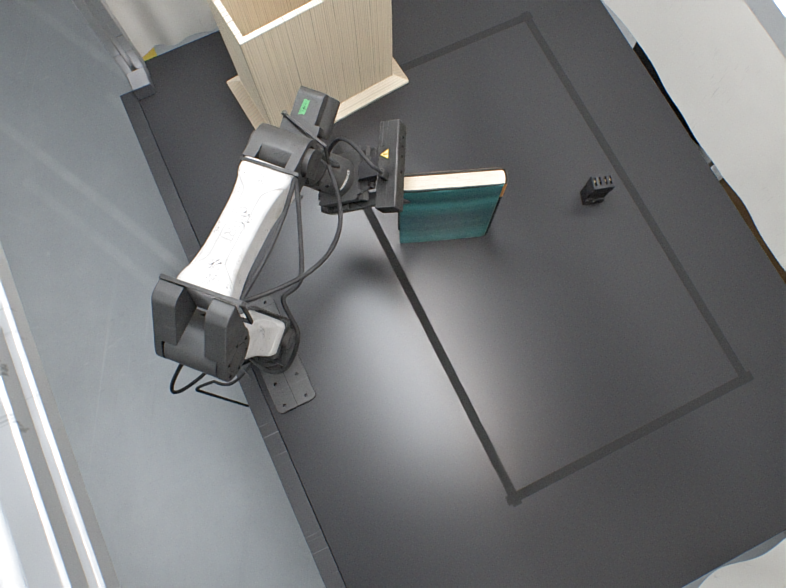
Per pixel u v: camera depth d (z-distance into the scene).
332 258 1.177
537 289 1.161
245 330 0.754
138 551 1.878
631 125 1.240
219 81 1.268
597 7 1.305
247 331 0.763
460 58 1.277
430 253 1.179
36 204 2.145
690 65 1.159
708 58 1.109
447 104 1.253
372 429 1.103
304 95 0.830
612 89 1.259
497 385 1.120
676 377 1.122
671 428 1.100
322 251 1.181
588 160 1.222
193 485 1.923
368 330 1.145
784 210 1.099
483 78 1.266
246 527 1.893
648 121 1.242
